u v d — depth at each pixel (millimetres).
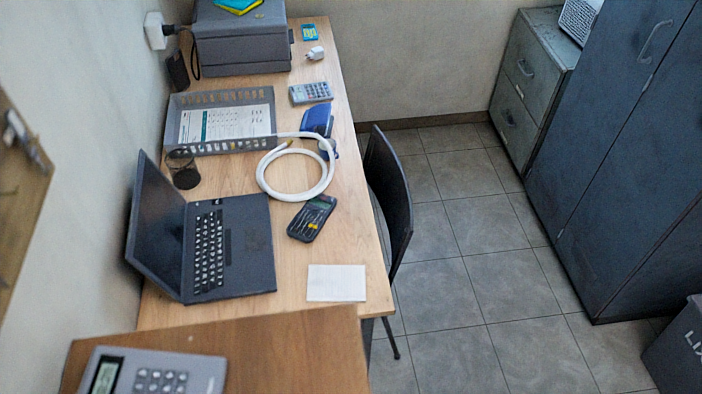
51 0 919
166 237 1198
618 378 1834
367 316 1198
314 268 1262
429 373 1837
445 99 2608
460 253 2189
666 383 1753
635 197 1579
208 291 1204
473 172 2514
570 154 1922
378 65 2379
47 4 901
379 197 1578
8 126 707
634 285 1720
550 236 2146
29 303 741
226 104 1690
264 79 1793
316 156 1518
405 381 1817
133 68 1359
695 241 1535
